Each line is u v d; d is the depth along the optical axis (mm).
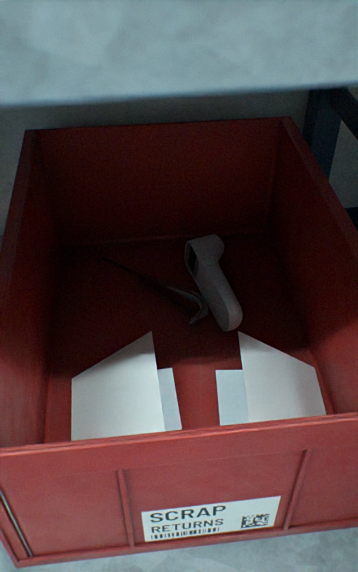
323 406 519
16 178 523
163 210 684
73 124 680
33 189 543
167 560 429
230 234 719
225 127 617
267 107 704
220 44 119
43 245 577
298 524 429
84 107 667
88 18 112
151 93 125
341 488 395
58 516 373
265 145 638
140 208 678
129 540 406
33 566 426
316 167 539
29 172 532
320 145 679
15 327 418
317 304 541
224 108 696
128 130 605
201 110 693
